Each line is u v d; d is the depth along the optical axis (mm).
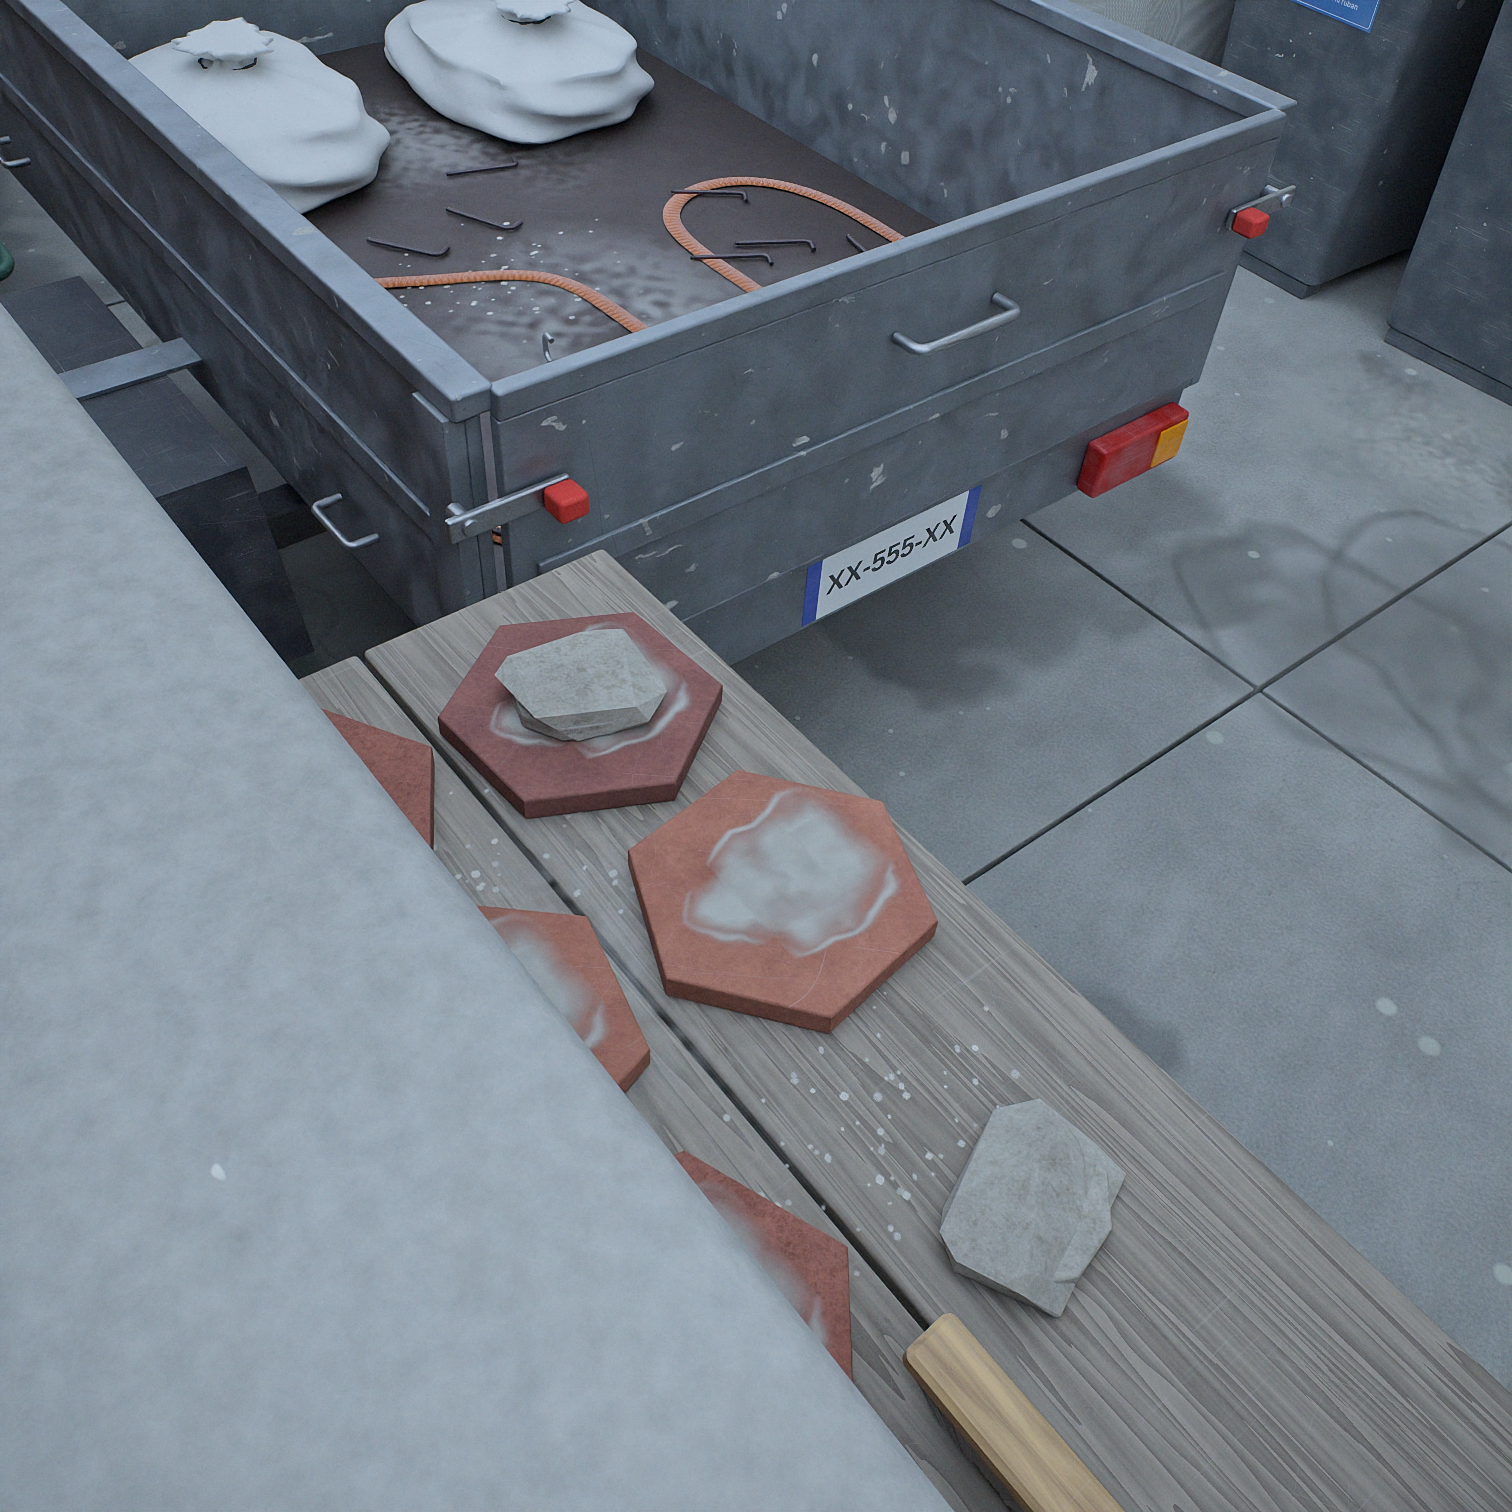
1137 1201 692
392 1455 146
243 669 224
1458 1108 1659
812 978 750
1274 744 2061
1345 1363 644
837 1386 154
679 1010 753
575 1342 155
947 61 1915
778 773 875
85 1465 144
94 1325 153
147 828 201
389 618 2139
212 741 213
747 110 2295
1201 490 2490
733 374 1246
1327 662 2193
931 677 2118
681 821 820
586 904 797
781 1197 683
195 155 1329
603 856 822
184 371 2564
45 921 189
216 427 2451
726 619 1500
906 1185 691
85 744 211
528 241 1953
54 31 1510
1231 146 1522
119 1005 181
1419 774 2036
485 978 187
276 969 186
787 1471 147
